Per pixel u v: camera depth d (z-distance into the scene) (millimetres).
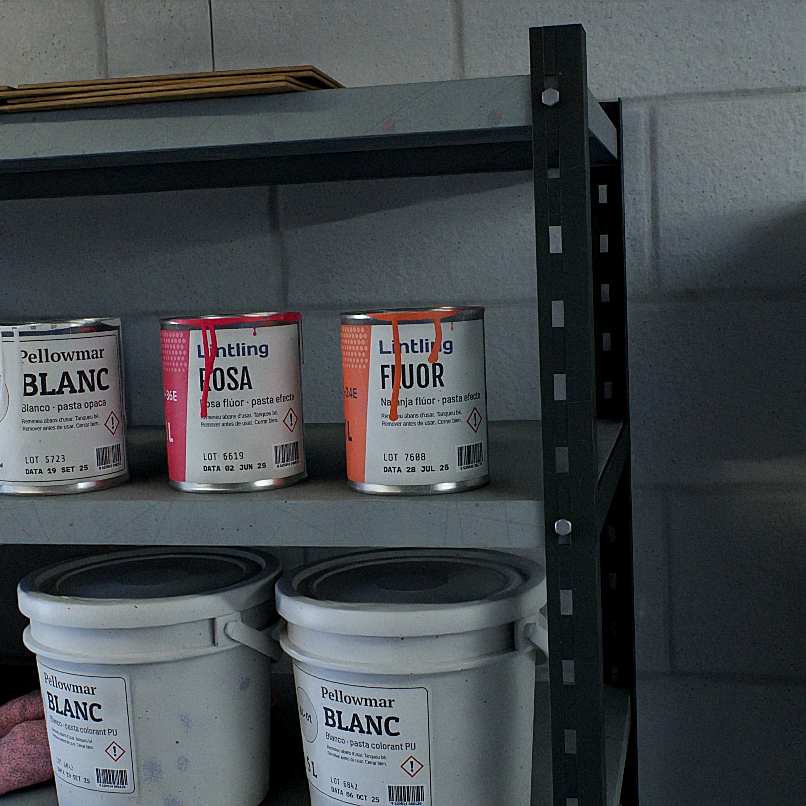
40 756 1136
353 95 896
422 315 922
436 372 929
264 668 1081
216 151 1138
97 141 942
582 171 864
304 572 1077
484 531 909
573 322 876
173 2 1413
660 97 1313
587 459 884
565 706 906
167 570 1118
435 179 1370
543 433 889
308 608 966
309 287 1413
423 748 959
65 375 997
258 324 974
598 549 911
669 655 1373
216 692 1030
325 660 965
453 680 955
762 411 1322
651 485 1358
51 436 998
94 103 925
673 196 1319
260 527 946
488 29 1341
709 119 1303
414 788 964
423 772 962
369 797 974
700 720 1370
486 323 1375
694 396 1335
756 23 1283
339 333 1411
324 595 1015
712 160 1306
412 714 954
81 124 943
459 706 960
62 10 1442
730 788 1371
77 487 1008
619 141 1268
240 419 974
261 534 946
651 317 1336
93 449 1013
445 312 927
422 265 1383
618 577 1349
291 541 942
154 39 1422
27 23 1453
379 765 966
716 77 1296
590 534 889
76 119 943
